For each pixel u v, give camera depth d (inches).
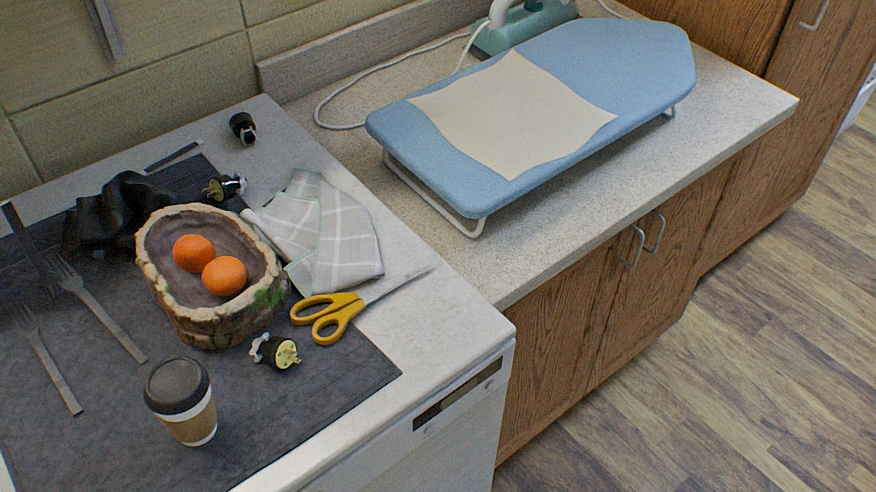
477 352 34.98
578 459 71.40
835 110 79.88
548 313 52.47
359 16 55.31
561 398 67.44
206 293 35.50
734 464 71.30
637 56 52.99
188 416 28.74
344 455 31.76
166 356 34.32
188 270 35.65
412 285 37.75
